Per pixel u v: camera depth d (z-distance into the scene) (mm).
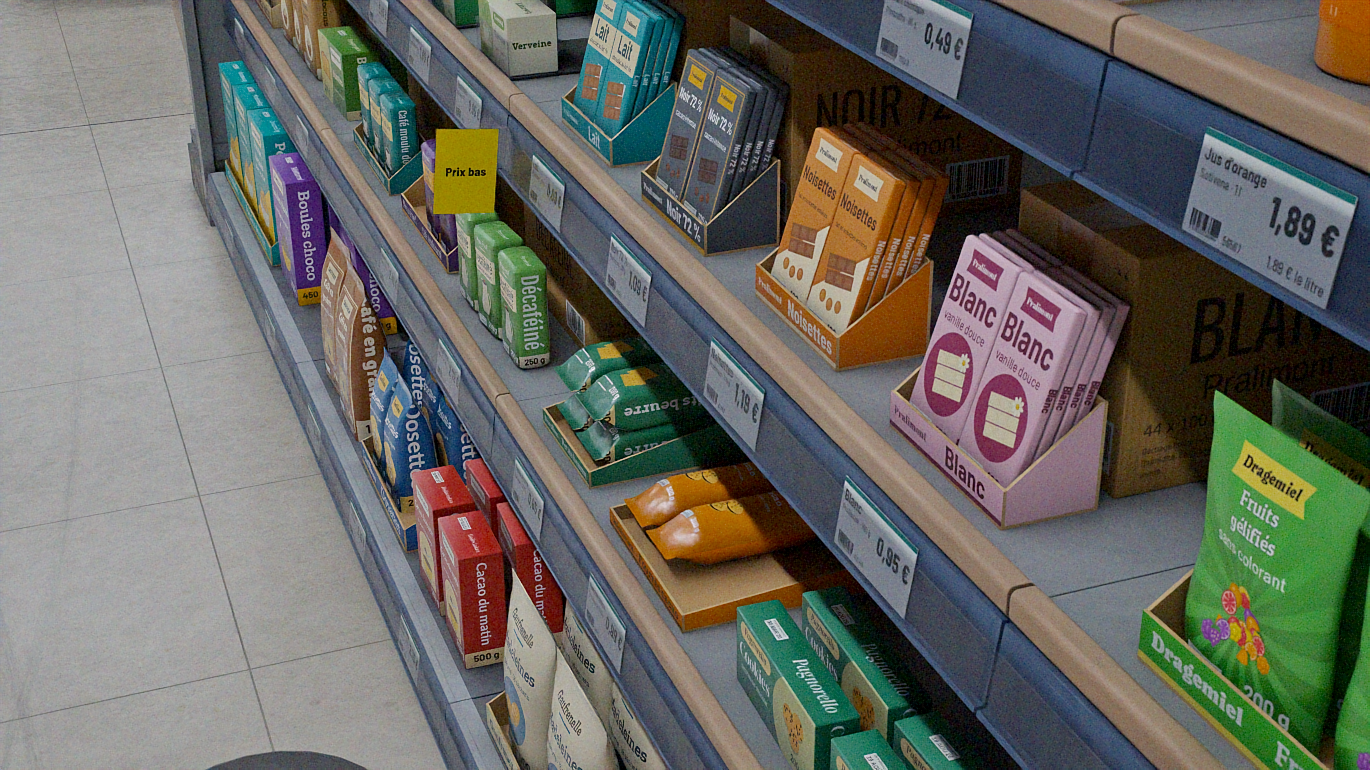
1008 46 1167
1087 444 1304
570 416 2290
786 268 1652
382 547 2939
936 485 1368
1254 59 1026
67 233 4628
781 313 1640
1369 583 974
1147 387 1313
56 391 3811
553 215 2076
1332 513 995
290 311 3797
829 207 1593
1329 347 1361
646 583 1995
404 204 3020
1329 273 903
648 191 1904
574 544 2111
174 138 5305
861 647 1731
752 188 1770
